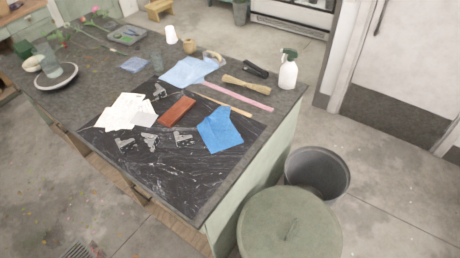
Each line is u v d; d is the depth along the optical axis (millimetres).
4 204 1922
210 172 1051
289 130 1587
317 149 1688
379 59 1894
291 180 1901
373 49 1875
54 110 1365
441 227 1658
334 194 1708
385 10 1652
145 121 1269
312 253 1097
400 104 2011
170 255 1655
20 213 1869
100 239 1735
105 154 1137
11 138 2440
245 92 1397
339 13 1854
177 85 1457
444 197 1814
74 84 1521
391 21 1673
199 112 1299
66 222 1823
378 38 1801
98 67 1635
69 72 1536
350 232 1701
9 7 2656
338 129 2349
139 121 1270
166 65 1610
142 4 4282
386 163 2067
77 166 2179
